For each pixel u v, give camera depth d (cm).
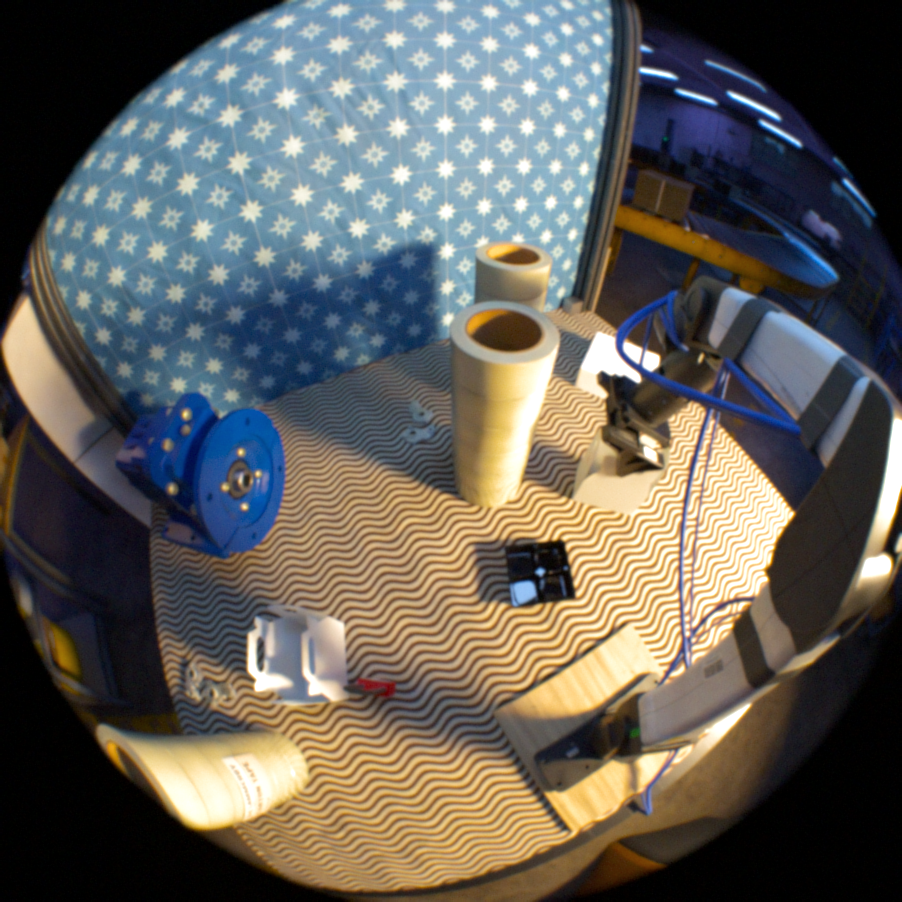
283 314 55.4
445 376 71.4
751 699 13.7
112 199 23.4
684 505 29.2
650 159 430.1
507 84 39.0
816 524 10.6
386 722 34.4
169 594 41.6
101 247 27.2
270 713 33.3
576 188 61.5
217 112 24.7
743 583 43.5
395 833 24.0
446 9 23.2
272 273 48.9
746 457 59.1
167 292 40.6
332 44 24.0
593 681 36.7
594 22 27.1
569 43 32.7
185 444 33.9
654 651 39.0
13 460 54.0
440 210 54.9
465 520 52.2
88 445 47.7
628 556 48.1
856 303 376.1
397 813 26.2
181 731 76.1
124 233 29.0
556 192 61.0
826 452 11.4
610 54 35.3
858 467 8.3
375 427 63.1
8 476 48.9
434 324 74.5
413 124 40.3
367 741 32.6
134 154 20.7
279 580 45.4
